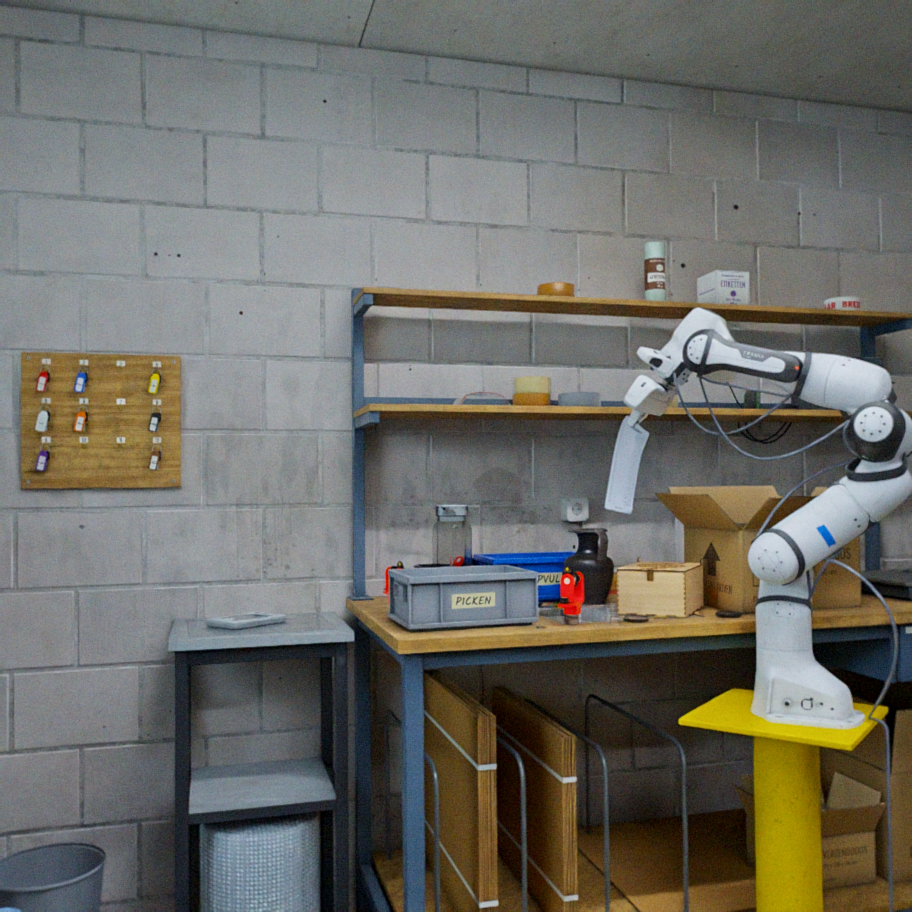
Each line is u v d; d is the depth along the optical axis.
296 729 2.550
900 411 1.766
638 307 2.633
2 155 2.385
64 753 2.385
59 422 2.387
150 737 2.442
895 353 3.114
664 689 2.849
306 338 2.582
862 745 2.416
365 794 2.523
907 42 2.647
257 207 2.558
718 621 2.060
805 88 2.950
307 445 2.575
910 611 2.195
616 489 2.181
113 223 2.454
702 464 2.906
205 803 2.164
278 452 2.553
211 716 2.486
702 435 2.915
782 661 1.872
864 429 1.764
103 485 2.411
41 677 2.375
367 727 2.529
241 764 2.465
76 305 2.423
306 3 2.397
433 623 1.957
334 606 2.582
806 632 1.880
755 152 2.996
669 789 2.844
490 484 2.716
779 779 1.862
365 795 2.523
